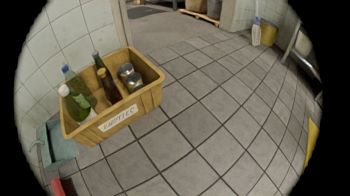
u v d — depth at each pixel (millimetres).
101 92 593
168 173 376
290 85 614
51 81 404
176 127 485
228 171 361
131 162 399
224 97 563
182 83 619
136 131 476
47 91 410
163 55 769
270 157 358
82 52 450
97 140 413
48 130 436
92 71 516
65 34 330
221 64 715
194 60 735
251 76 653
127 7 2069
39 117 427
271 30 798
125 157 409
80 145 424
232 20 913
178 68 689
